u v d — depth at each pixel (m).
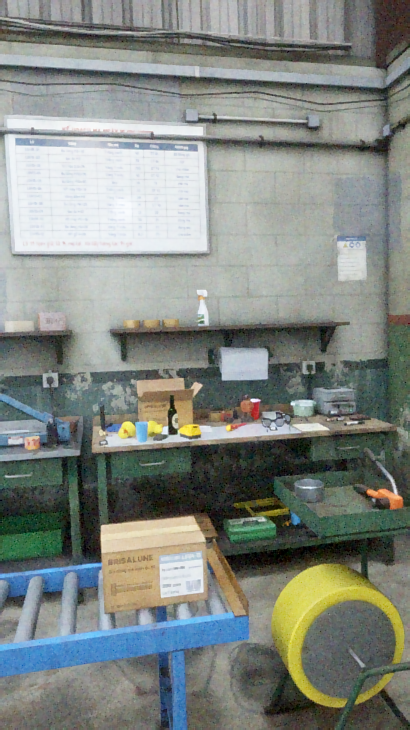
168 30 3.302
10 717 2.019
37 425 3.343
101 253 3.340
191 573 1.582
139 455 2.834
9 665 1.378
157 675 2.235
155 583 1.564
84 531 3.400
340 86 3.565
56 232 3.280
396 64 3.526
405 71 3.378
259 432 3.019
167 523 1.738
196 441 2.868
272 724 1.943
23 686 2.193
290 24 3.643
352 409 3.481
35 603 1.624
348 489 1.971
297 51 3.461
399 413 3.693
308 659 1.695
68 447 2.765
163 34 3.287
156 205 3.388
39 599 1.662
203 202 3.446
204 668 2.271
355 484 1.937
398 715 1.821
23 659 1.384
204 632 1.479
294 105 3.478
